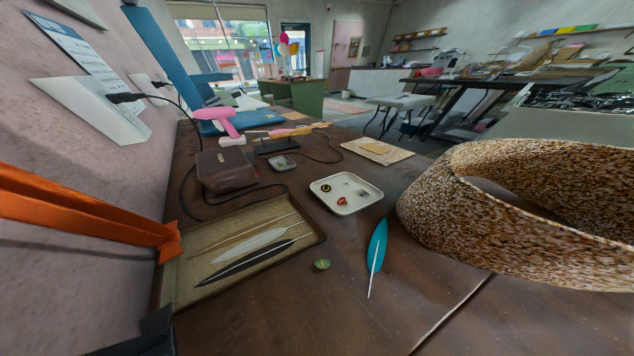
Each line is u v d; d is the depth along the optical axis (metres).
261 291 0.170
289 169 0.357
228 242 0.215
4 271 0.100
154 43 0.400
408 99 1.620
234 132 0.461
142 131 0.284
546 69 1.552
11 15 0.213
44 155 0.157
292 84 2.144
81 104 0.213
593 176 0.188
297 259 0.195
